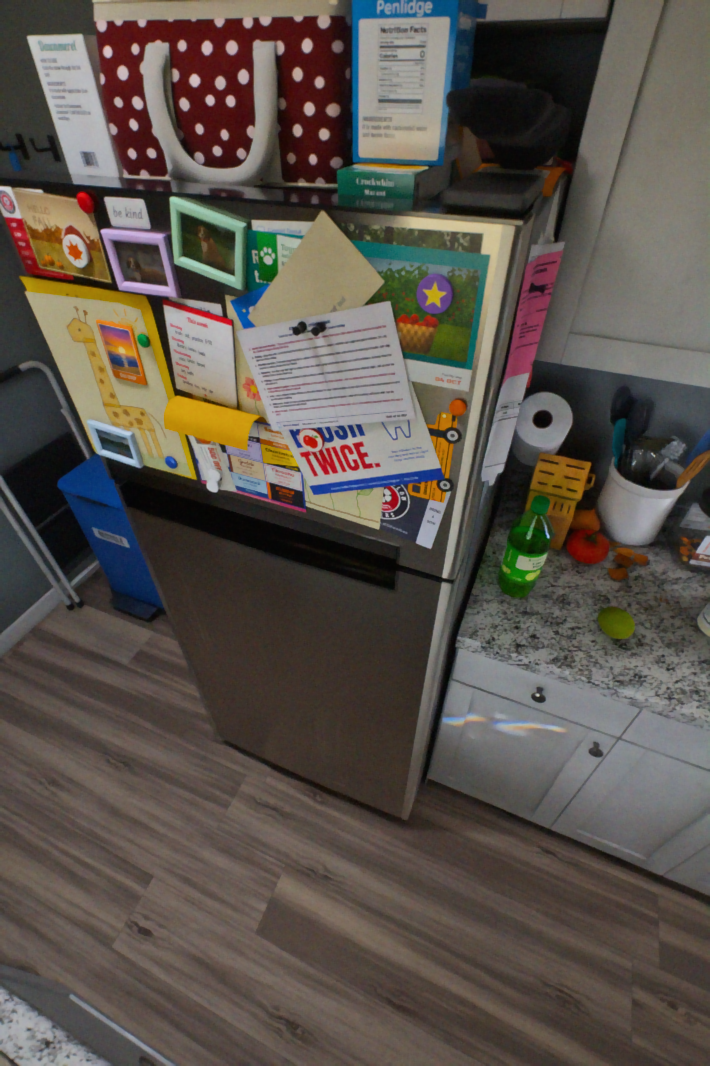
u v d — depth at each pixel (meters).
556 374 1.261
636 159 0.721
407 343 0.564
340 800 1.653
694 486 1.301
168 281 0.625
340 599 0.925
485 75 0.765
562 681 0.996
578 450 1.363
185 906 1.443
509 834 1.579
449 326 0.534
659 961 1.353
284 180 0.629
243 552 0.950
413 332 0.553
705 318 0.806
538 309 0.657
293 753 1.514
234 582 1.031
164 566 1.113
